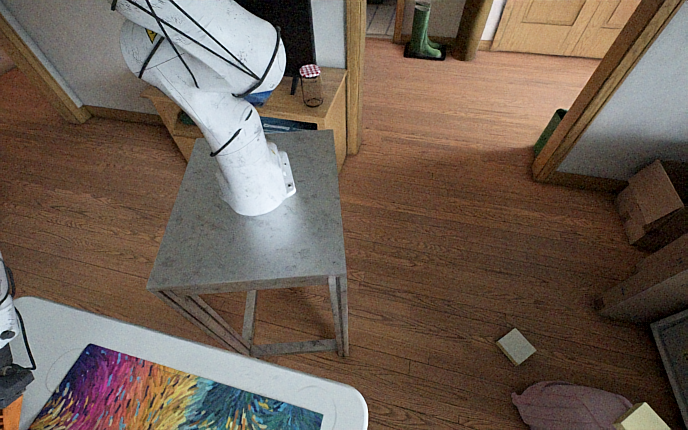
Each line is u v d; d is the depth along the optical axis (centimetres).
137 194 178.7
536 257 145.5
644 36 111.4
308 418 47.6
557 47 257.2
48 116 230.7
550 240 151.0
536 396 99.4
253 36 41.1
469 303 132.9
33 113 233.8
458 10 253.9
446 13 257.7
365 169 185.5
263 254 63.4
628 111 134.1
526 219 159.2
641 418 73.5
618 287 119.4
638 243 146.1
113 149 204.5
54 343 55.9
